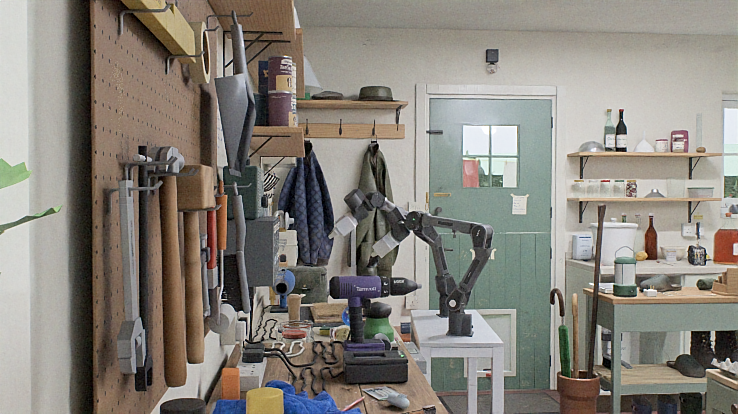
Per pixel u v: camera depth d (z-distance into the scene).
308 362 1.851
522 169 4.763
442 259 3.017
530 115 4.759
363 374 1.634
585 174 4.801
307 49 4.620
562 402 3.253
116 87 0.775
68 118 0.696
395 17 4.388
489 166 4.750
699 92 4.857
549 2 4.040
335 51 4.636
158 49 0.993
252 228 1.698
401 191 4.697
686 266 4.312
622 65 4.806
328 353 1.956
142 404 0.895
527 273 4.783
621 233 4.279
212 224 1.293
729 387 2.370
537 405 4.438
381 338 1.881
